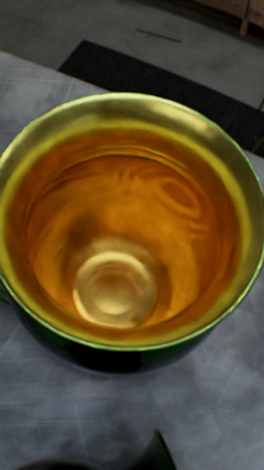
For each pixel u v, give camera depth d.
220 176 0.211
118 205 0.284
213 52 1.550
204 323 0.177
